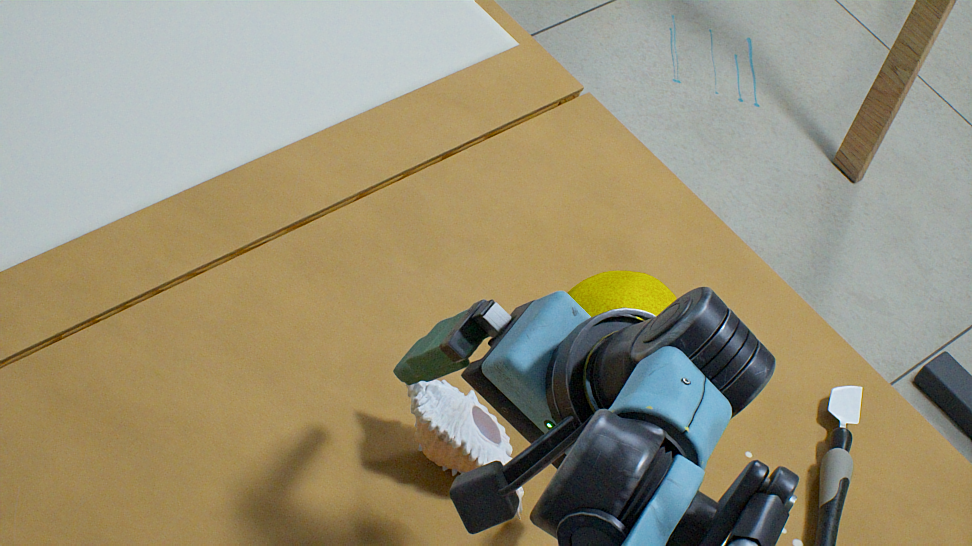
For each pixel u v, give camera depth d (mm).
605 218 1462
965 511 1408
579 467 954
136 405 1232
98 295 1272
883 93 2856
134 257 1300
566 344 1106
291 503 1227
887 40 3145
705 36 3000
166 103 1388
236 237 1338
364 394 1296
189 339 1276
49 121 1344
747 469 950
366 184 1405
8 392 1207
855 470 1396
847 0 3173
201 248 1323
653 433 979
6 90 1347
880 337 2741
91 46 1397
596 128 1516
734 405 1035
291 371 1287
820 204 2861
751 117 2924
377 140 1434
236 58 1436
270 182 1377
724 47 2999
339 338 1316
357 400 1291
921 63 2828
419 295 1361
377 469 1264
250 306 1308
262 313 1307
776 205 2829
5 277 1256
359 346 1318
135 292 1283
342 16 1497
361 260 1362
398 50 1495
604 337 1113
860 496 1383
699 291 1048
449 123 1468
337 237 1367
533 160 1473
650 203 1487
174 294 1293
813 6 3133
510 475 1087
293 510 1225
